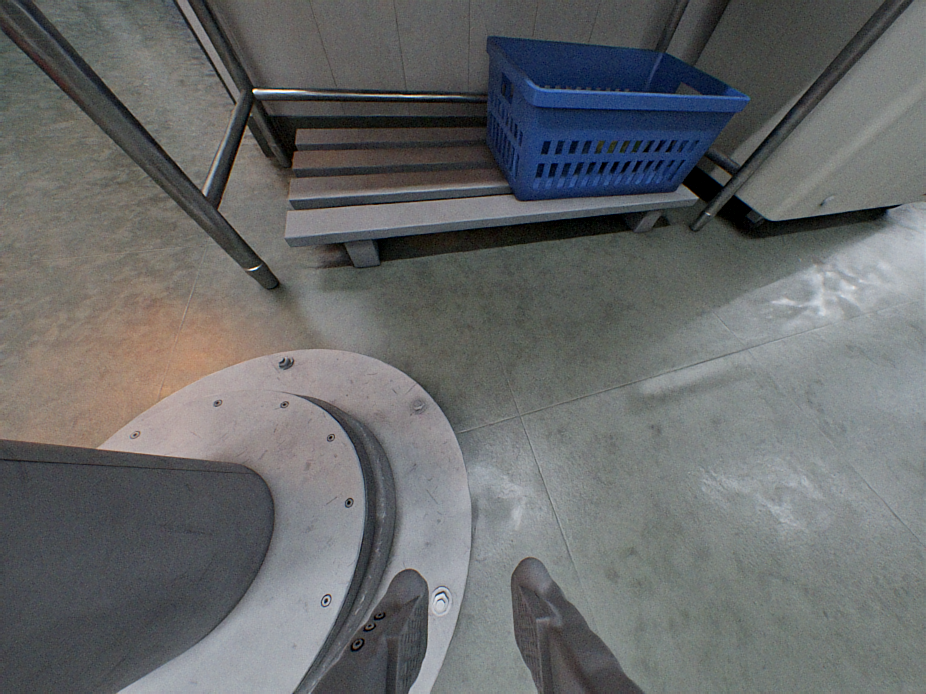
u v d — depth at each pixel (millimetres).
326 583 217
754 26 672
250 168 742
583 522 378
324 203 559
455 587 293
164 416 268
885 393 555
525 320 559
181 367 435
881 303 713
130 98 878
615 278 657
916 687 323
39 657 104
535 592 111
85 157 693
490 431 432
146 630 141
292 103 698
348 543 231
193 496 174
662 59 686
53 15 1199
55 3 1285
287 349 470
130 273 520
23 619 99
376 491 287
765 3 646
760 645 329
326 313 518
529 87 442
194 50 1152
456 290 583
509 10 669
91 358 428
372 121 778
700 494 414
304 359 414
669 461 436
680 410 486
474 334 527
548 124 483
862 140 561
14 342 429
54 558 108
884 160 635
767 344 593
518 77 471
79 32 1127
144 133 311
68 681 115
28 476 113
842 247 843
